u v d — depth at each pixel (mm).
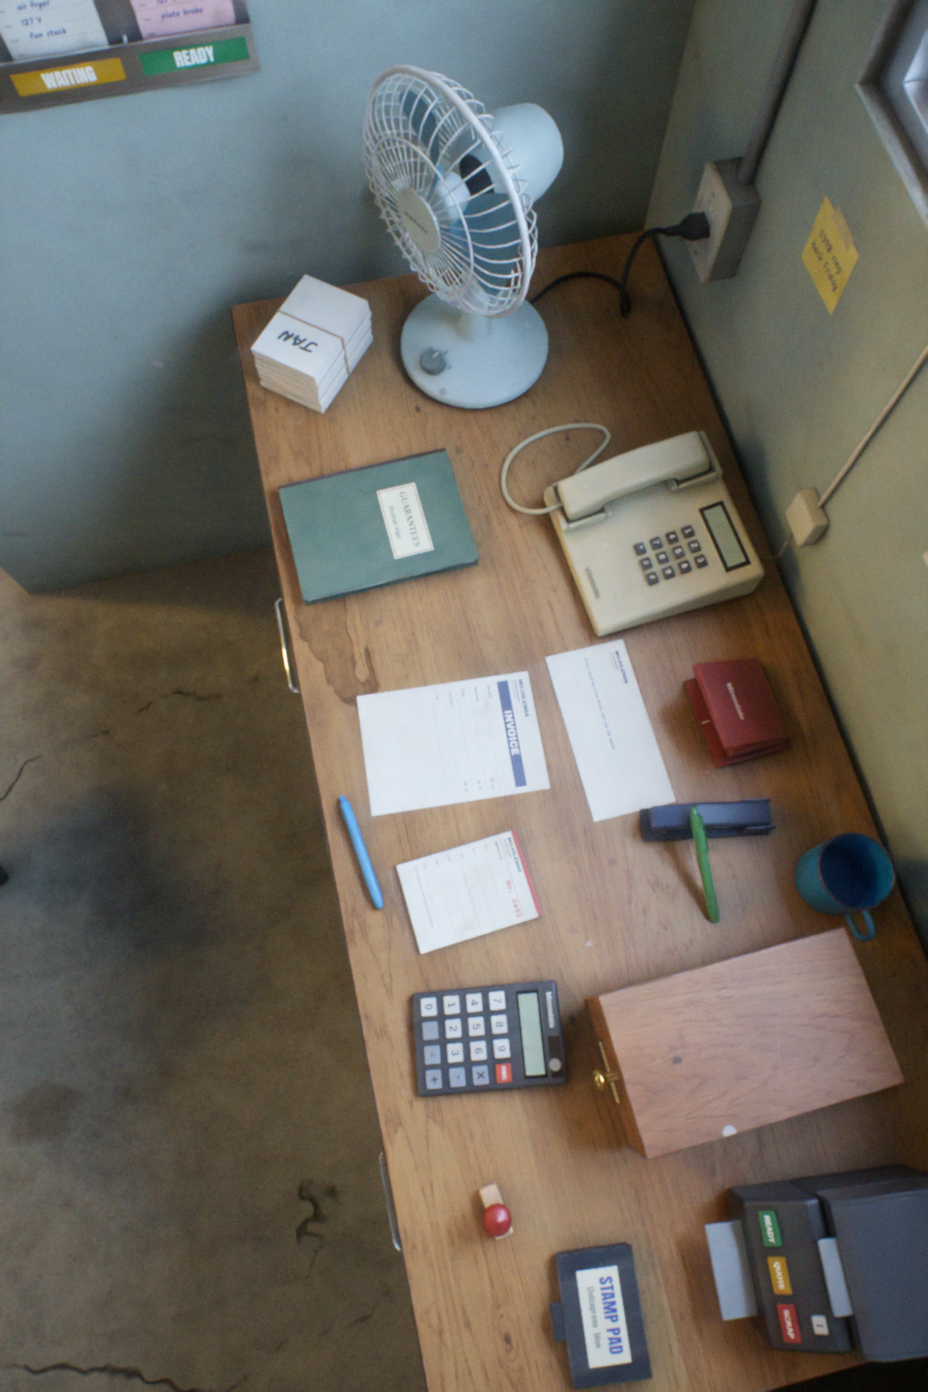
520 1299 902
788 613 1143
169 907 1761
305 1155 1620
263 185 1179
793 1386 1027
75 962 1728
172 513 1814
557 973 1002
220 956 1731
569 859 1043
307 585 1133
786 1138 949
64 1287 1554
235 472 1736
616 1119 955
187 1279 1558
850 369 927
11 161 1074
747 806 1018
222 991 1710
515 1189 934
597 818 1057
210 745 1867
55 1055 1675
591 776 1074
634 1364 870
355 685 1112
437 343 1234
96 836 1806
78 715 1888
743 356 1157
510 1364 884
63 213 1151
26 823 1815
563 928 1018
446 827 1055
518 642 1130
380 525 1161
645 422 1235
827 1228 843
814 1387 1013
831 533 1036
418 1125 953
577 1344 876
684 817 1008
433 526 1160
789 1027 885
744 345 1148
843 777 1074
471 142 984
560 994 995
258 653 1932
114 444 1582
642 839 1050
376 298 1304
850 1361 885
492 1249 916
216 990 1711
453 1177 937
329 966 1725
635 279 1314
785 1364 884
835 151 873
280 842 1801
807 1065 874
